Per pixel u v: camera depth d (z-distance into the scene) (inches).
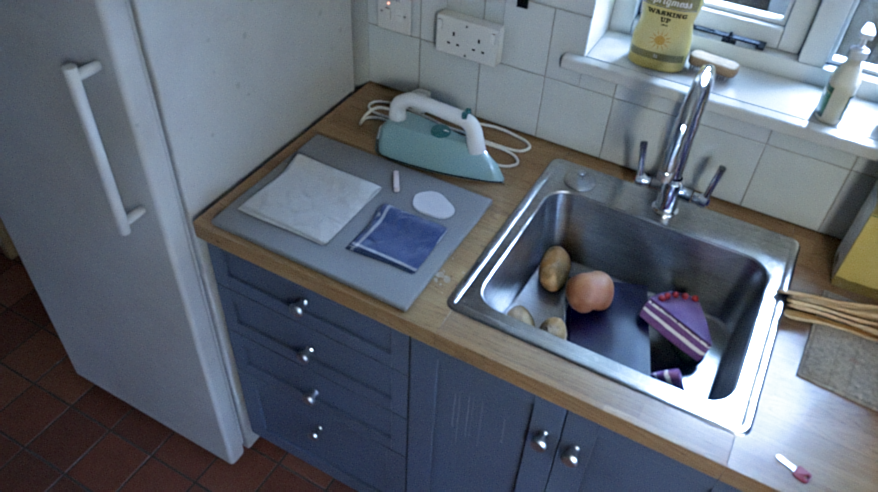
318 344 57.79
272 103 59.50
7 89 52.65
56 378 85.56
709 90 49.26
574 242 60.97
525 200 57.33
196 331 61.77
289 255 51.26
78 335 76.09
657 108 56.62
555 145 63.32
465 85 64.47
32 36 46.92
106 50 43.83
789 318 49.42
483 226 55.08
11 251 98.91
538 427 49.04
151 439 80.18
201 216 54.59
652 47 54.74
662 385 44.74
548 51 58.47
